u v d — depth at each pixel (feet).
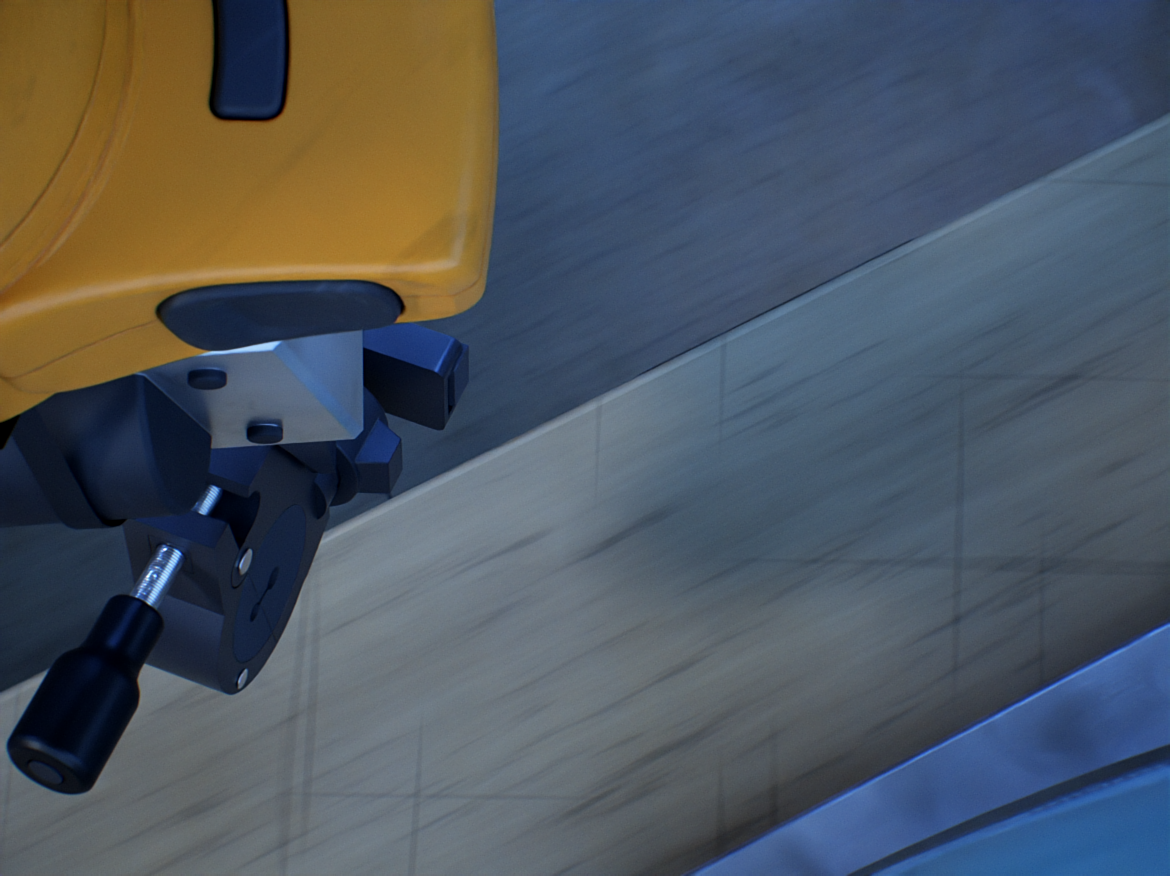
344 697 2.226
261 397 1.469
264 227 1.207
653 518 2.270
